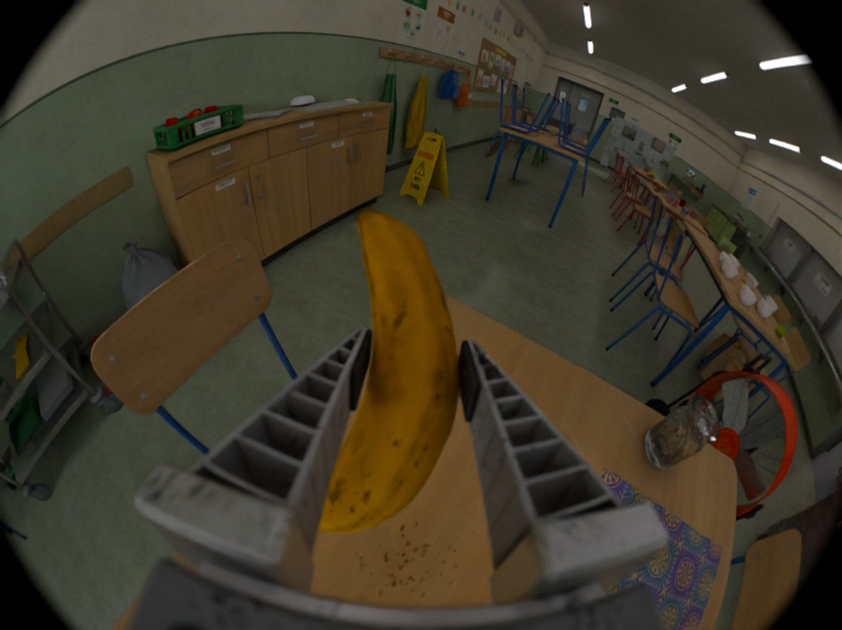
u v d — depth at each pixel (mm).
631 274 2270
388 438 90
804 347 668
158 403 358
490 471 65
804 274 1728
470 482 307
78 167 544
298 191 1531
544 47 4988
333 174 1706
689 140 4537
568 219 2814
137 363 316
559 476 51
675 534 239
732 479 287
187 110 938
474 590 217
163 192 952
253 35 931
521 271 1949
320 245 1845
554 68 5505
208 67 867
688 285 2472
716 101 2537
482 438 76
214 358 1164
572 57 5018
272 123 1099
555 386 415
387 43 1769
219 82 988
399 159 2991
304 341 1318
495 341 461
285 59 1223
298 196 1553
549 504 56
